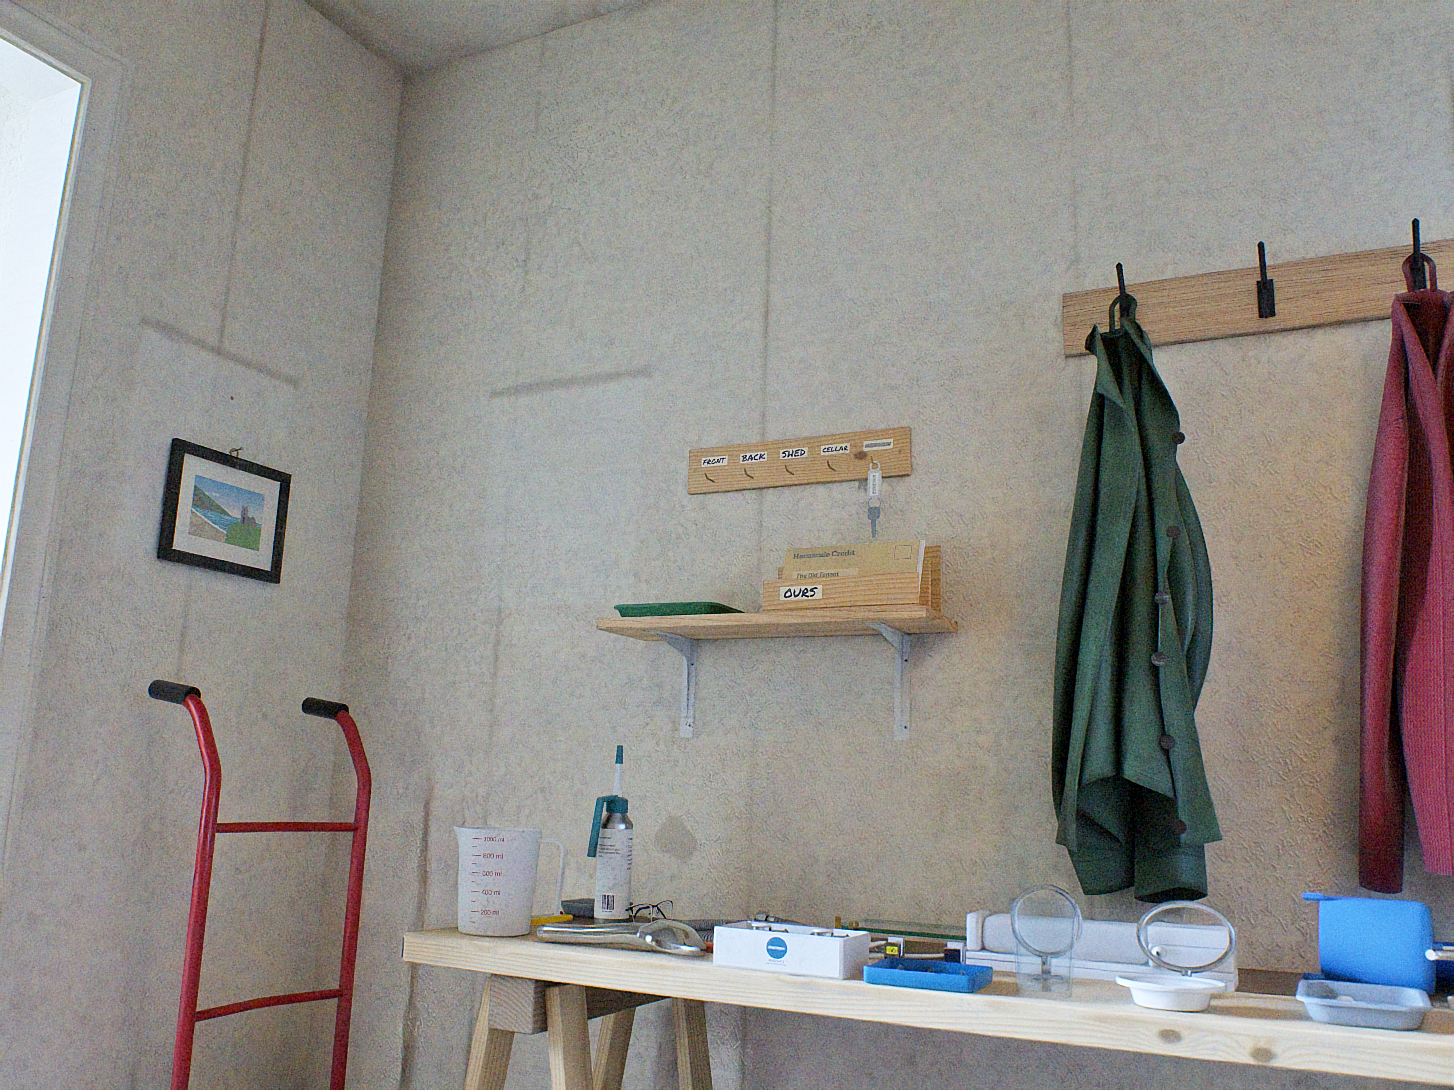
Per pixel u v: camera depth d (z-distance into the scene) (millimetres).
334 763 2389
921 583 1820
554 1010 1545
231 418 2214
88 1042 1880
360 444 2512
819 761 1925
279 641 2286
